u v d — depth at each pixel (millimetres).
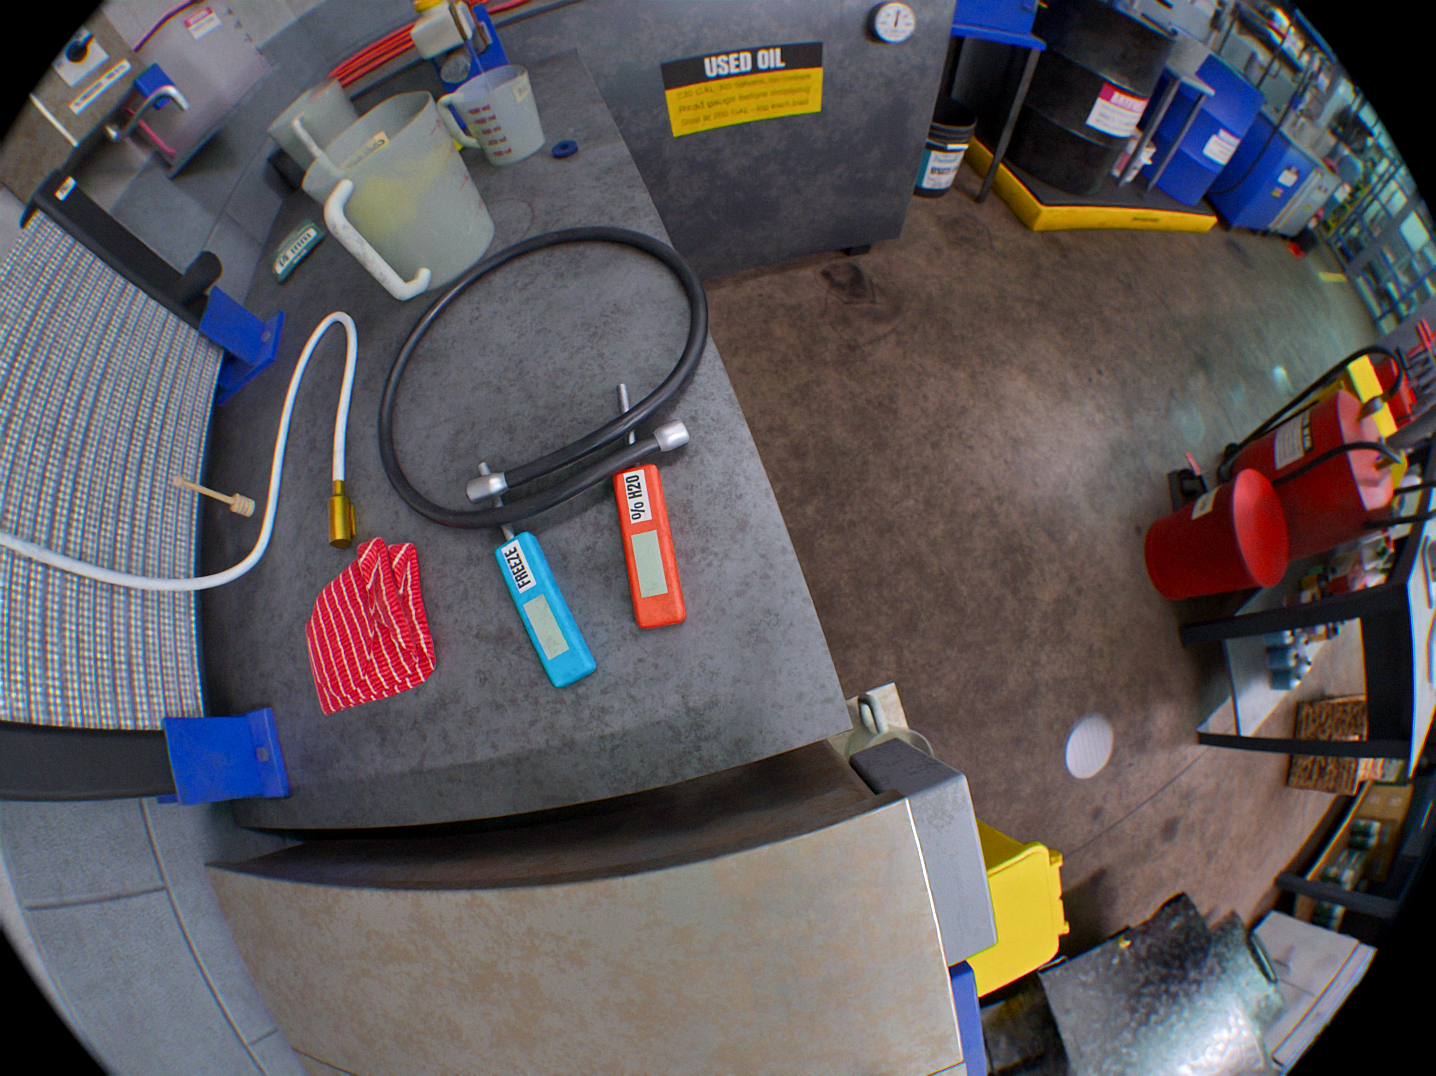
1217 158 863
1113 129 896
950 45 1020
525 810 307
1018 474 1208
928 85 780
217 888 225
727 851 217
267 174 558
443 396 396
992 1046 622
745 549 334
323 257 498
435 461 381
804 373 1346
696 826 287
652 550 322
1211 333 1222
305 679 350
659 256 396
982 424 1253
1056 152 1128
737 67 715
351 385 413
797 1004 184
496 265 421
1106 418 1209
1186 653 1004
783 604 323
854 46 676
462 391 394
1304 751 468
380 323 435
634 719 316
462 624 345
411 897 219
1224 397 1157
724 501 344
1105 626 1075
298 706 345
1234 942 495
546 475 343
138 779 182
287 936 212
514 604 344
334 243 502
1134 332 1264
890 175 1087
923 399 1289
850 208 1202
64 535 166
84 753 135
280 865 276
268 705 349
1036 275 1355
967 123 1194
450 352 408
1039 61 854
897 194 1164
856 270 1417
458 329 414
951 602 1156
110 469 227
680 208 1088
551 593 325
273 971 202
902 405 1292
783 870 208
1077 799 972
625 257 409
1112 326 1279
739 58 693
